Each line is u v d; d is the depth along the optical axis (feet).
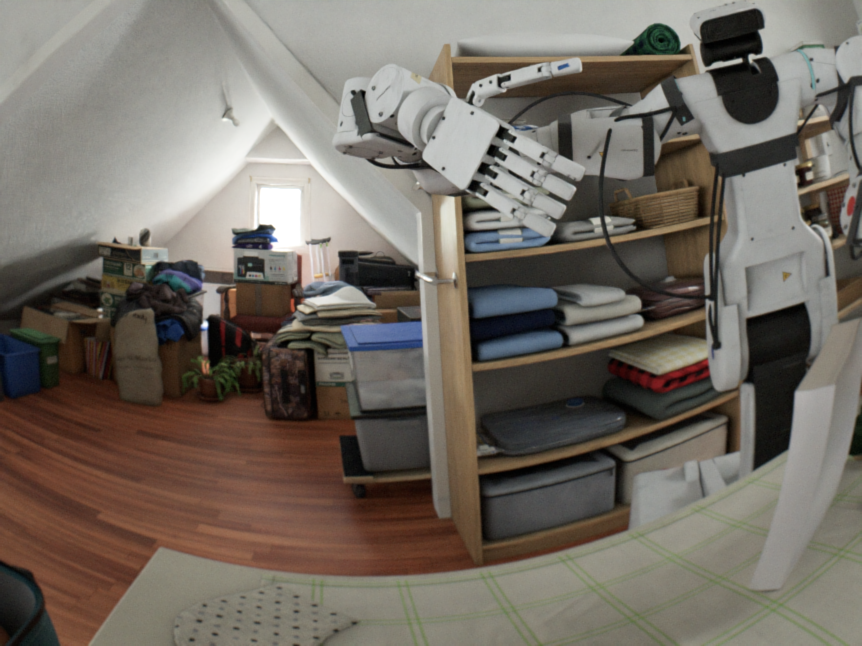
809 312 1.769
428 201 5.135
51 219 6.919
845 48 2.107
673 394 3.369
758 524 0.470
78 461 2.793
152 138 8.672
